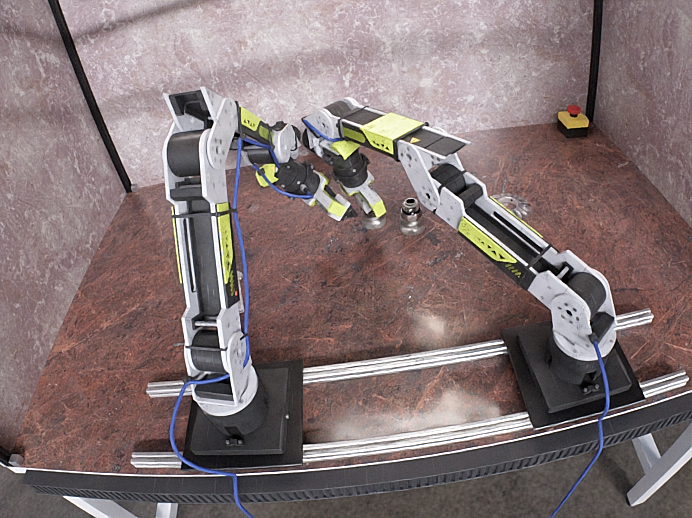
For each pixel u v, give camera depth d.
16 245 0.801
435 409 0.665
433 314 0.805
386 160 1.222
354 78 1.167
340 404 0.696
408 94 1.203
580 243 0.878
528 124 1.273
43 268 0.885
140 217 1.203
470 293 0.828
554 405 0.589
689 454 0.844
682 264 0.784
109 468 0.644
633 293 0.758
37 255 0.869
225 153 0.564
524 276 0.598
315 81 1.166
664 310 0.714
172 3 0.994
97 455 0.664
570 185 1.029
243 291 0.921
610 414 0.597
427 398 0.681
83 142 1.097
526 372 0.655
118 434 0.694
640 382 0.623
